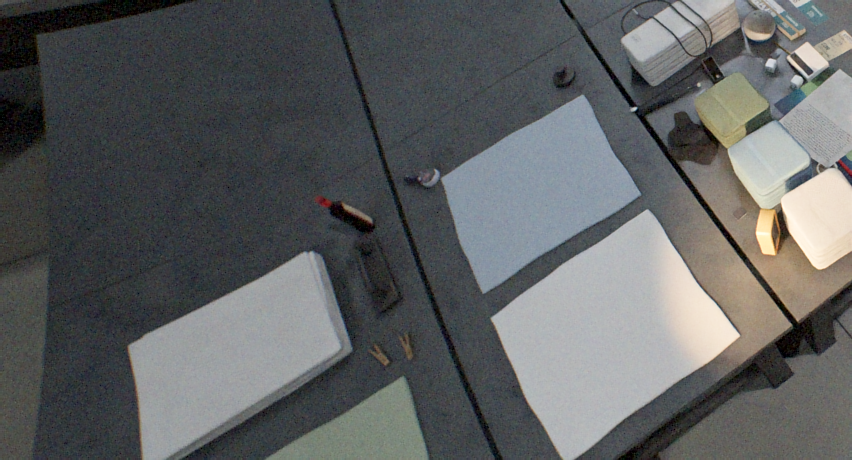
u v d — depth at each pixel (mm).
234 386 1145
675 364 1234
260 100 1623
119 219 1406
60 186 1459
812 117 1579
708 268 1357
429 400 1172
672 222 1418
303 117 1588
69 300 1296
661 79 1633
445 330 1280
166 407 1127
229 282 1312
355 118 1586
